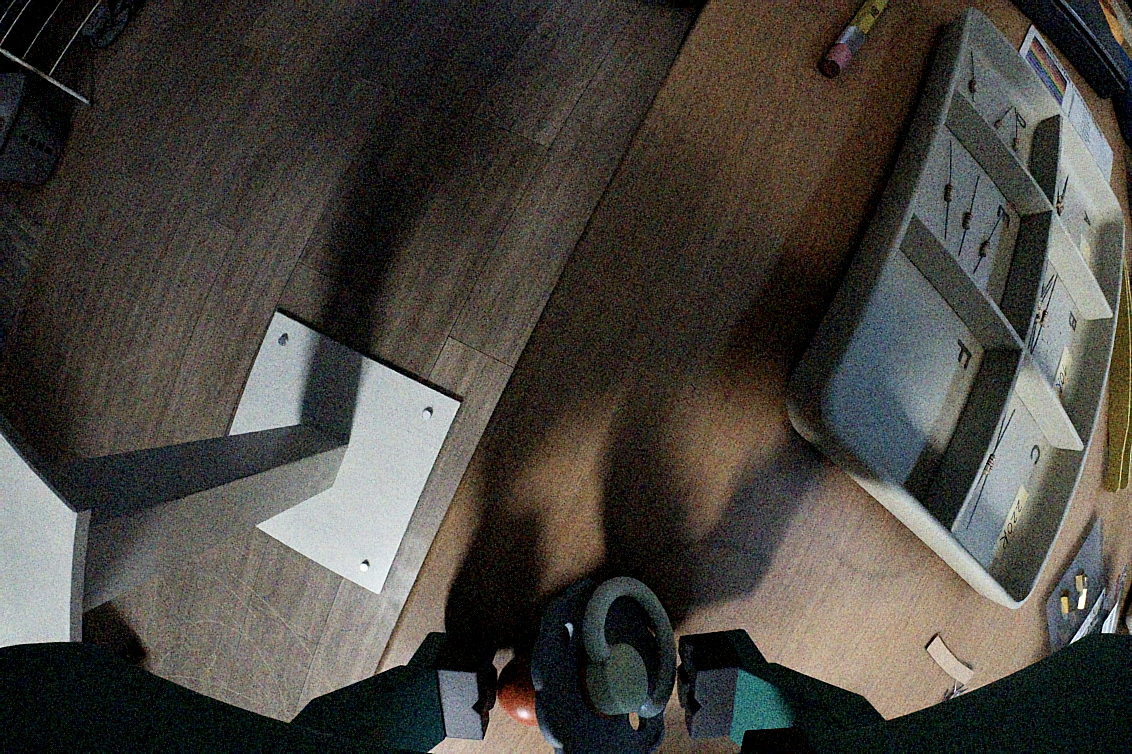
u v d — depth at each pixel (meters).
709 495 0.098
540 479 0.096
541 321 0.096
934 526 0.083
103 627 0.763
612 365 0.097
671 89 0.099
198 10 0.794
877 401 0.098
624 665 0.074
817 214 0.101
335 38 0.827
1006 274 0.102
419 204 0.841
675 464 0.098
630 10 0.877
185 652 0.786
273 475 0.547
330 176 0.827
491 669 0.088
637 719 0.097
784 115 0.101
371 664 0.824
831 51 0.097
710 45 0.100
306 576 0.817
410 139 0.840
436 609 0.094
